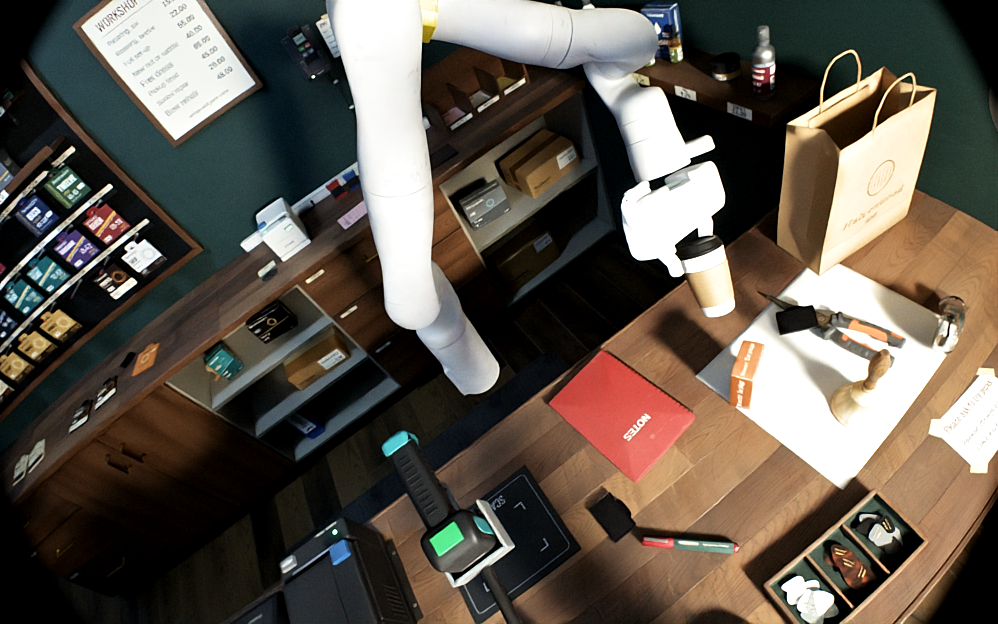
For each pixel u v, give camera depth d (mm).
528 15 498
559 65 552
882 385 674
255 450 1914
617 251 2344
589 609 641
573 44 527
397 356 2024
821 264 810
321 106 1701
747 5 951
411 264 658
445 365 877
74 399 1667
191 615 1886
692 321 873
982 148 679
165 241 1651
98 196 1450
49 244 1434
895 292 753
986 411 580
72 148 1333
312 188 1851
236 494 1993
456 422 2049
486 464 844
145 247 1520
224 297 1675
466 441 1972
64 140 1312
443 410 2121
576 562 688
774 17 913
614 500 715
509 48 517
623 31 534
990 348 629
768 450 686
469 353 859
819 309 792
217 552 2059
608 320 2103
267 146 1682
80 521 1646
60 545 1645
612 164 1949
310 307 1902
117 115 1379
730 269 914
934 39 648
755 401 739
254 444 1895
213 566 2016
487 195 1949
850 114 748
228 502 1995
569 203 2526
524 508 766
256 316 1791
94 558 1773
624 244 2311
